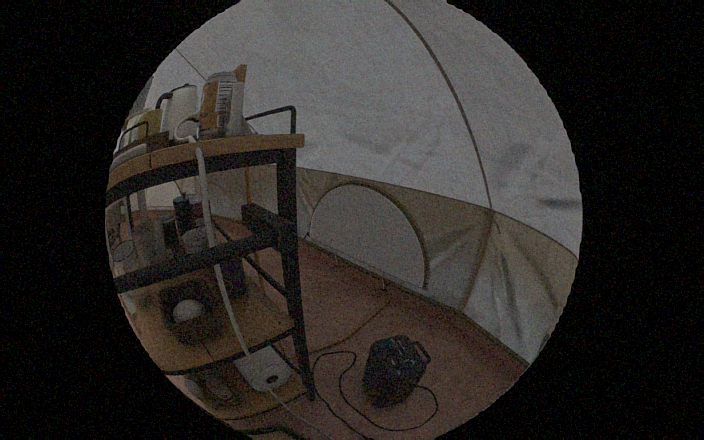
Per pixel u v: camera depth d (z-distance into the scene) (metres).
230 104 0.243
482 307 0.719
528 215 0.488
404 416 0.463
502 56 0.168
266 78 0.579
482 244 0.724
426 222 0.886
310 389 0.512
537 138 0.252
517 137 0.312
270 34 0.380
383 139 0.658
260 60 0.497
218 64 0.573
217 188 1.761
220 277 0.246
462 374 0.598
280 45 0.417
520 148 0.327
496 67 0.208
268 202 1.581
